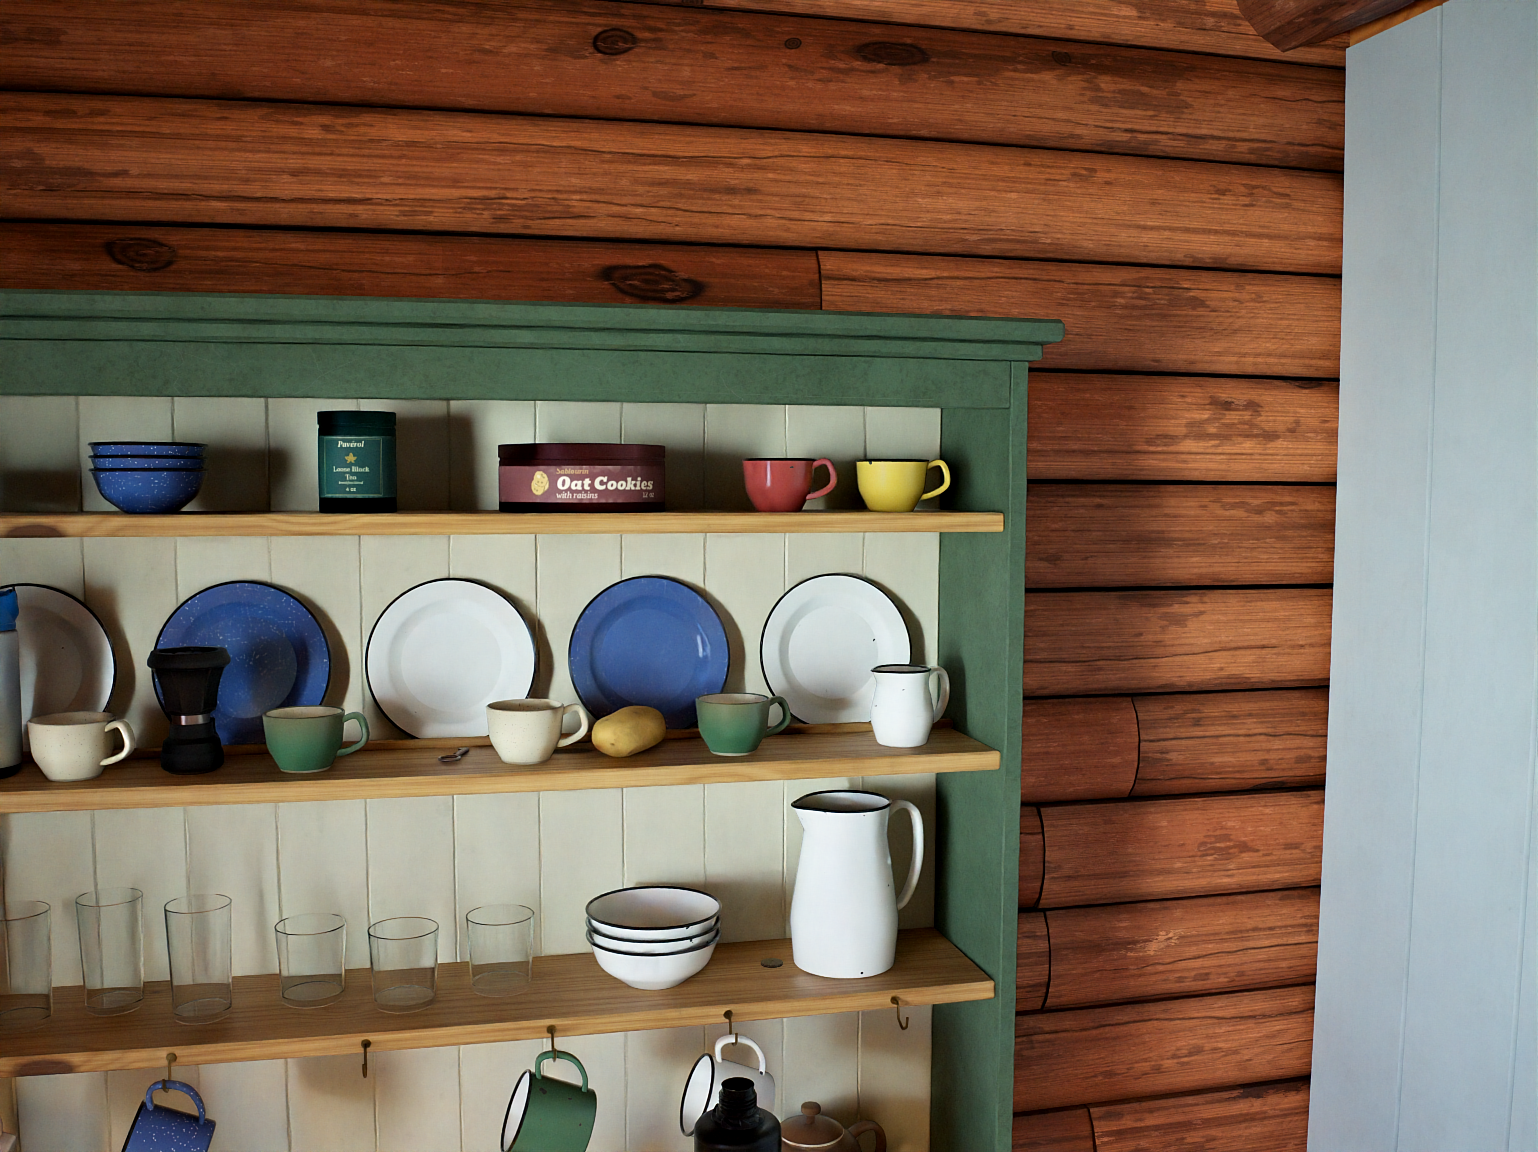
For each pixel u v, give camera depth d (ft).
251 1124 5.362
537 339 4.632
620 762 5.006
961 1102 5.686
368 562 5.309
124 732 4.621
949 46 5.862
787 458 5.121
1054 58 5.971
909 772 5.158
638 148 5.564
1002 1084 5.312
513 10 5.432
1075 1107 6.470
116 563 5.091
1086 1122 6.424
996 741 5.285
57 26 5.004
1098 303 6.078
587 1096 4.818
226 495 5.166
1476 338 5.483
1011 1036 5.305
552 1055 4.797
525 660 5.399
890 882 5.426
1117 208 6.056
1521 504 5.263
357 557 5.297
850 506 5.749
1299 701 6.532
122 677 5.126
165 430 5.097
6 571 5.001
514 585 5.448
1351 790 6.317
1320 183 6.337
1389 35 5.941
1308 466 6.395
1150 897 6.425
